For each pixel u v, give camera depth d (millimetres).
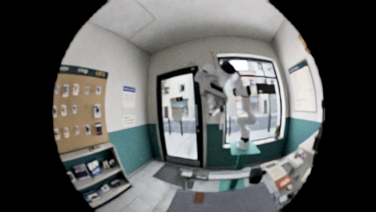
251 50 950
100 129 623
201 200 144
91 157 371
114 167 632
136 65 1333
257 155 1029
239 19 506
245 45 977
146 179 998
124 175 717
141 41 1097
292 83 493
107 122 799
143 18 512
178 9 490
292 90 541
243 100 680
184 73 1454
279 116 940
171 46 1502
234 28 792
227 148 1244
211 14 578
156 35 1056
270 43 657
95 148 450
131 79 1268
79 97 297
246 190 129
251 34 761
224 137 1261
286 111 761
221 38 1130
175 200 147
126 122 1176
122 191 486
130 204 331
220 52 1183
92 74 444
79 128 289
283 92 772
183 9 498
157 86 1657
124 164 927
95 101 583
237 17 477
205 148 1374
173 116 1588
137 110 1460
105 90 742
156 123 1691
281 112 884
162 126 1666
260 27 427
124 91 1134
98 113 598
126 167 943
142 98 1603
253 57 1021
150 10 388
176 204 130
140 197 545
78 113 292
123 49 889
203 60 1303
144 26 707
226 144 1322
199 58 1323
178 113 1550
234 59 1313
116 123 967
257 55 919
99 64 525
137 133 1405
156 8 382
